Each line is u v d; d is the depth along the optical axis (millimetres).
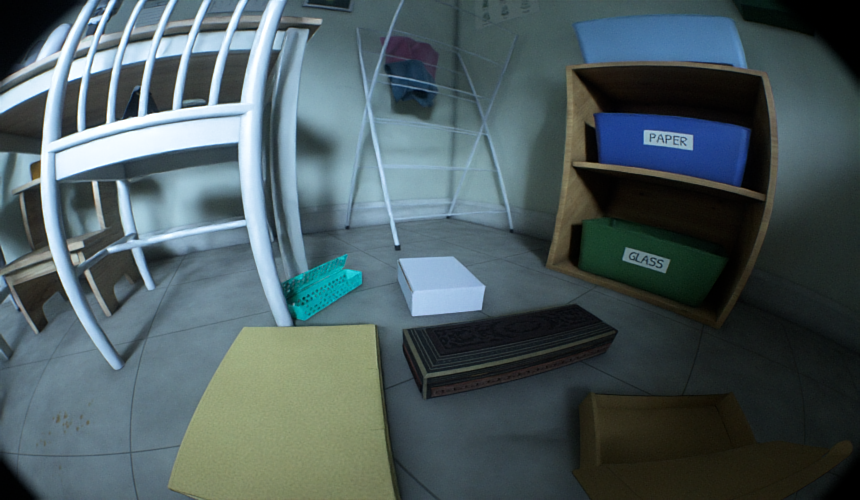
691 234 631
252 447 162
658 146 431
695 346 360
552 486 163
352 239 1036
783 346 278
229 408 202
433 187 1443
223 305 490
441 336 333
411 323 473
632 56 337
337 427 205
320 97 881
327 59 783
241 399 219
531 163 1069
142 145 200
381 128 1115
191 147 251
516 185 1172
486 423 260
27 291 182
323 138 993
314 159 1019
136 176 391
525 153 1071
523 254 899
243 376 254
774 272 426
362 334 364
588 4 425
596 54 401
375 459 173
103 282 366
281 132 386
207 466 123
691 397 219
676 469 109
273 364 284
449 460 208
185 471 107
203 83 417
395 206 1343
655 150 443
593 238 648
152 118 184
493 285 643
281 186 437
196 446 141
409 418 267
